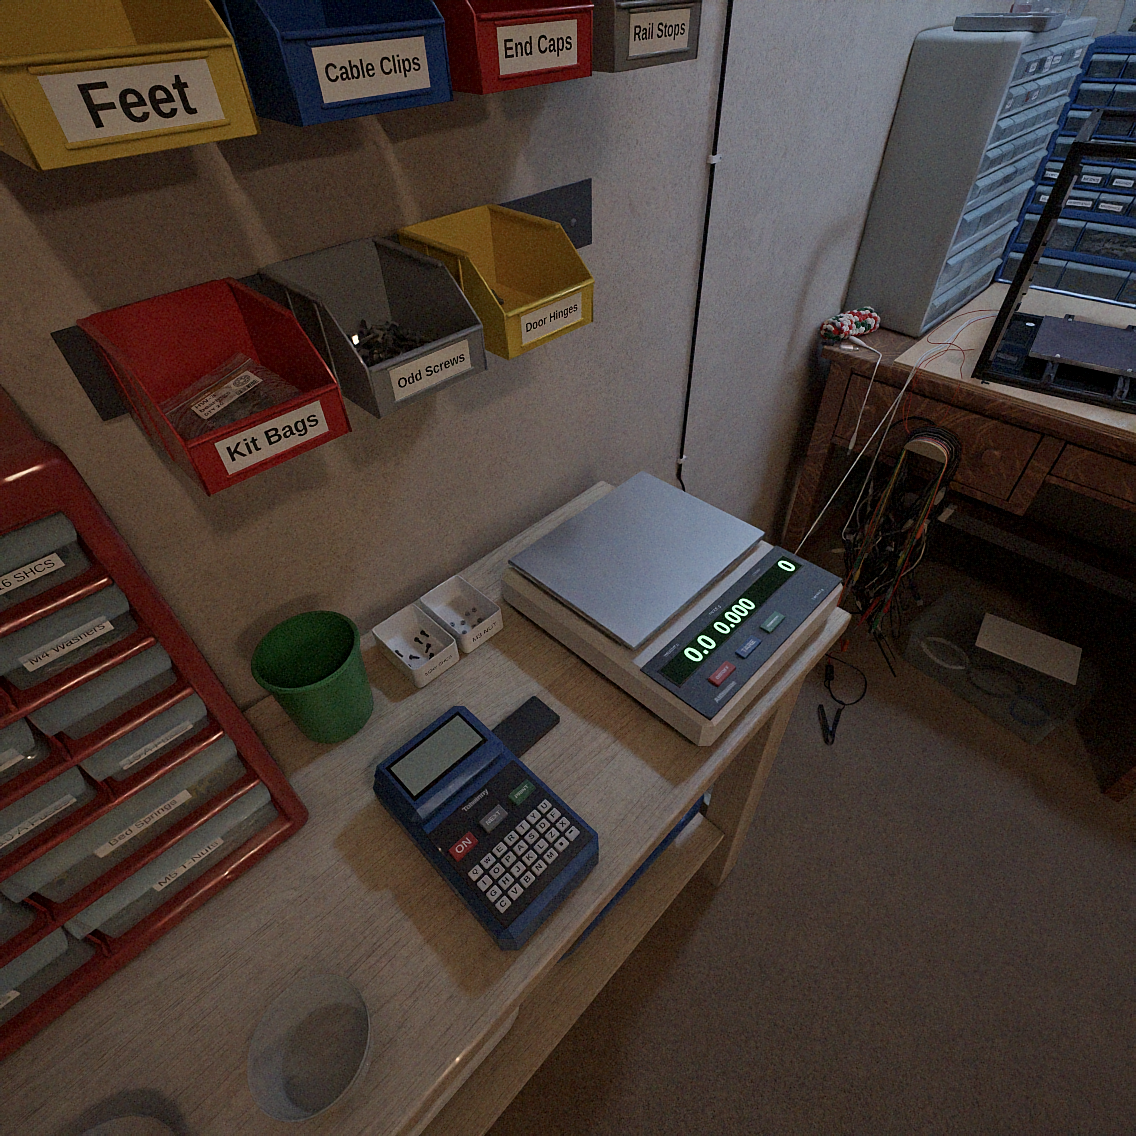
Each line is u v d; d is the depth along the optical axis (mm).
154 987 488
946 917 1168
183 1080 445
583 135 656
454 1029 462
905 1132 957
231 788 503
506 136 594
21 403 430
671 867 1038
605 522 762
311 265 509
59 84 271
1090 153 866
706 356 1032
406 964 493
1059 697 1503
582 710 657
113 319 432
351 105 355
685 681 607
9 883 403
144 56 284
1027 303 1332
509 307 602
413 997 477
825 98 931
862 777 1373
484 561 829
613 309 816
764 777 978
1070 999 1071
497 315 508
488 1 486
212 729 461
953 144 1059
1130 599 1712
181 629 397
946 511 1226
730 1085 1004
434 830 523
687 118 750
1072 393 1035
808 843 1274
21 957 431
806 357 1315
